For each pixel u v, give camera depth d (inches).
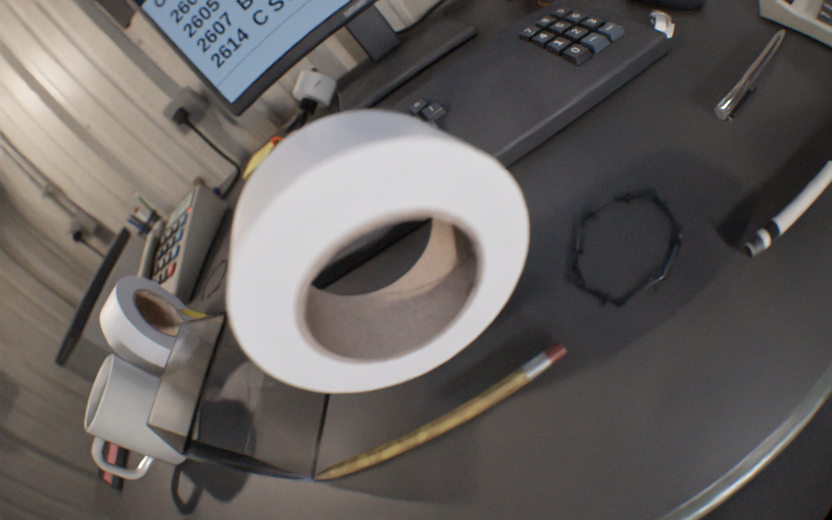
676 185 4.48
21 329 22.84
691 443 2.15
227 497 6.31
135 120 26.17
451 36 14.69
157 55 23.68
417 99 11.27
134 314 10.09
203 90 26.17
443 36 15.38
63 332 28.63
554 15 8.87
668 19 5.86
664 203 4.47
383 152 3.39
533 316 5.29
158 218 27.09
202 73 16.77
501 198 4.22
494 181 4.04
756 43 3.58
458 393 5.26
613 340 4.02
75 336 20.15
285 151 4.20
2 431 13.57
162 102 25.80
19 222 28.49
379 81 16.55
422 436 4.87
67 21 17.97
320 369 4.80
